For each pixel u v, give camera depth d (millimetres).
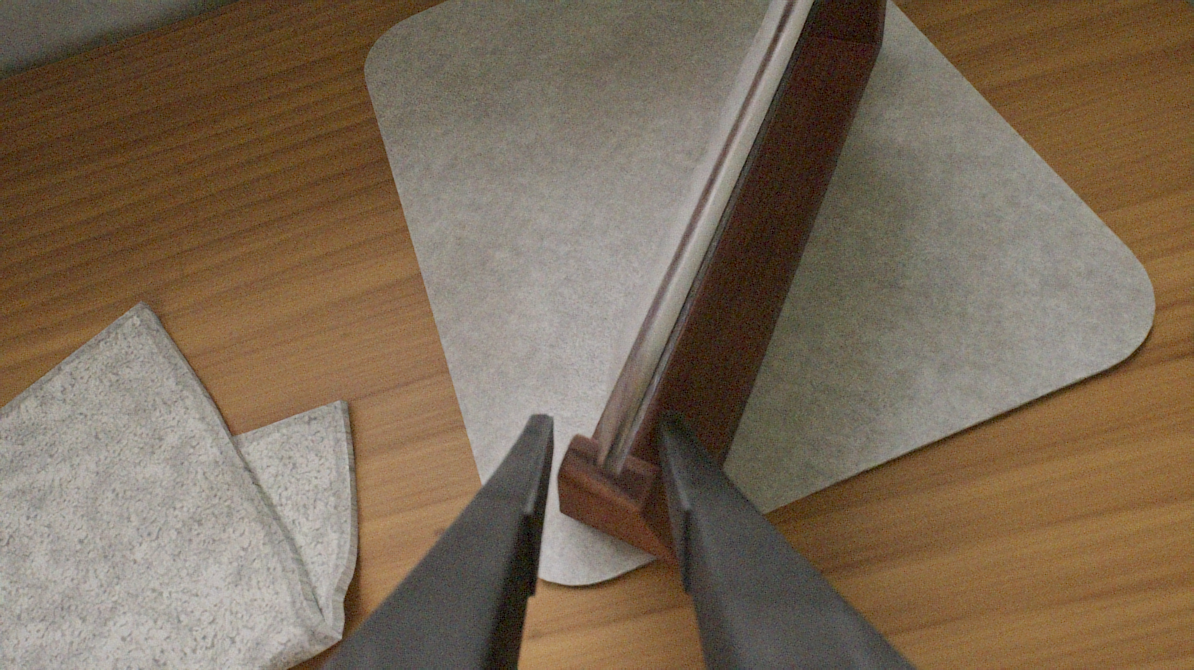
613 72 262
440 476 207
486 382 214
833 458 183
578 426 201
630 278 220
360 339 235
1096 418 178
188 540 202
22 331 268
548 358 213
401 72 286
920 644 164
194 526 204
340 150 277
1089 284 190
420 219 248
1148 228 197
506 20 287
